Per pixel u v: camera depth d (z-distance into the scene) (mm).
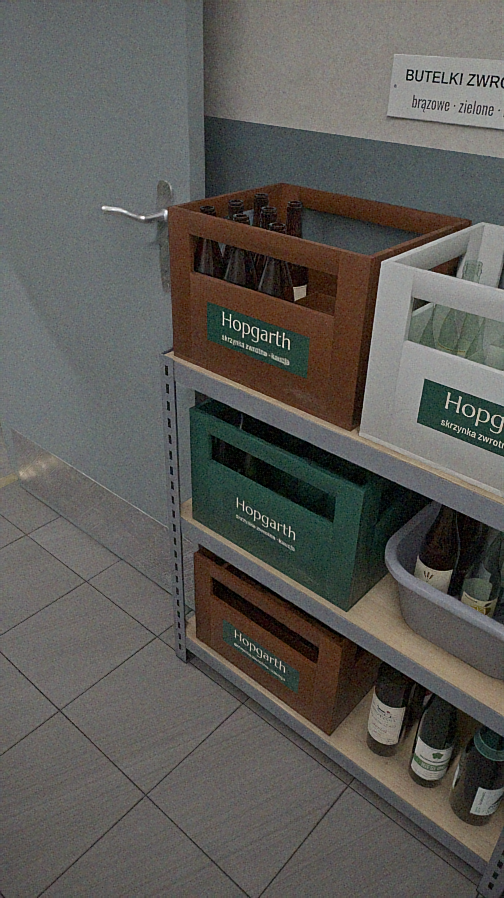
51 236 1585
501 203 1072
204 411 1318
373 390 984
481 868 1232
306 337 1029
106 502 1924
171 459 1375
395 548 1163
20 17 1354
